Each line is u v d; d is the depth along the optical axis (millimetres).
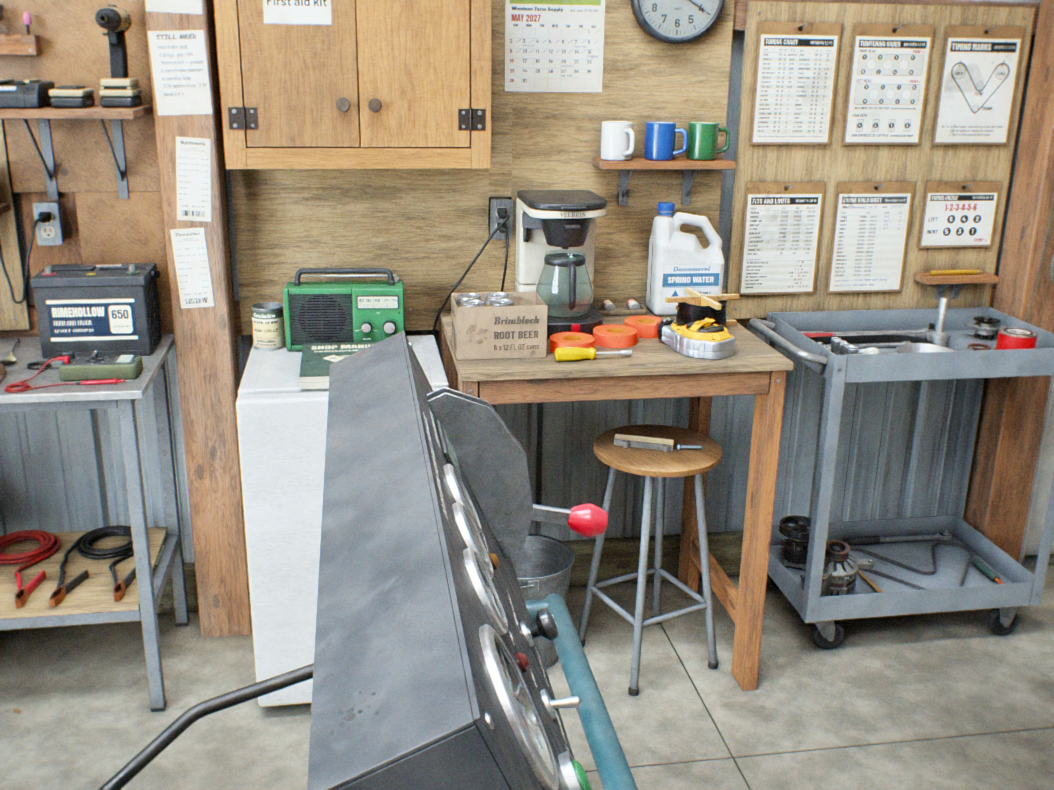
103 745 2484
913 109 2919
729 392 2464
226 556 2879
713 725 2594
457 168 2516
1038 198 2945
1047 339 2872
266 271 2786
